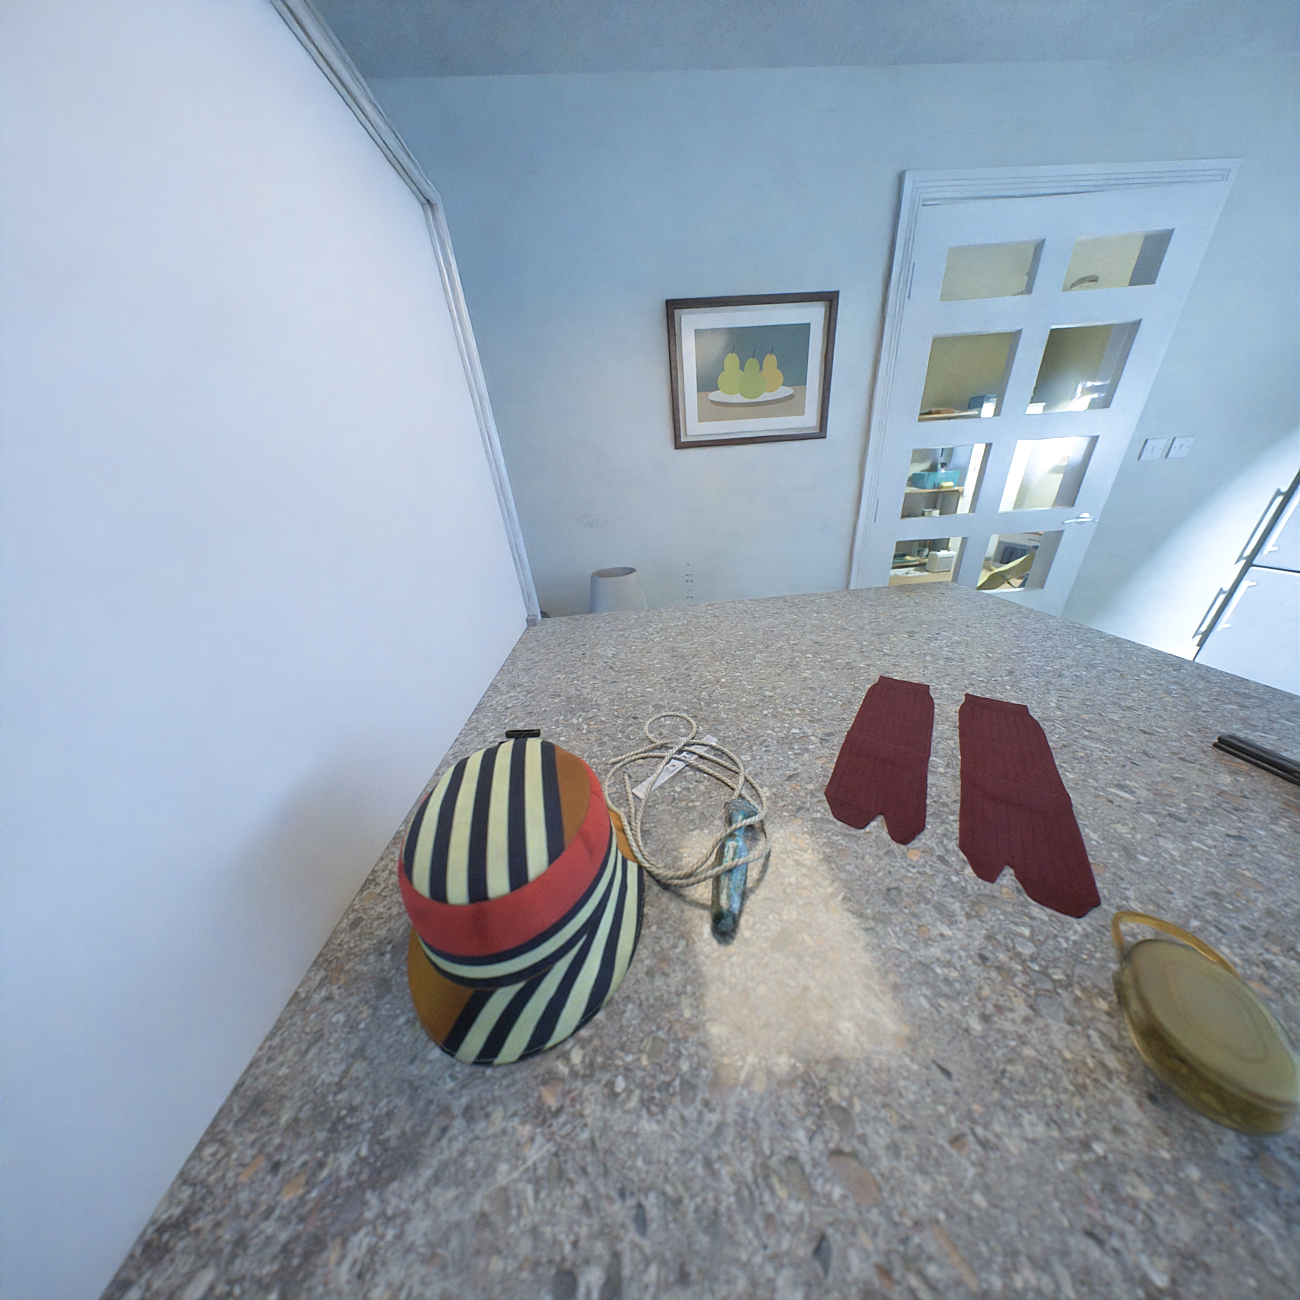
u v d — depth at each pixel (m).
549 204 1.129
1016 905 0.346
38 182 0.228
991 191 1.181
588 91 1.041
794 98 1.078
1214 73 1.123
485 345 1.258
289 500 0.373
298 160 0.436
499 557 0.938
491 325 1.237
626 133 1.080
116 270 0.260
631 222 1.160
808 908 0.356
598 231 1.162
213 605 0.295
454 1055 0.277
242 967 0.286
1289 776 0.446
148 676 0.252
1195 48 1.081
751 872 0.391
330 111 0.502
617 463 1.440
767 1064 0.265
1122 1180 0.214
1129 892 0.350
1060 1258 0.195
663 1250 0.204
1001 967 0.306
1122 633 1.967
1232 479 1.661
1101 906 0.341
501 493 0.974
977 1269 0.194
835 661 0.786
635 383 1.336
